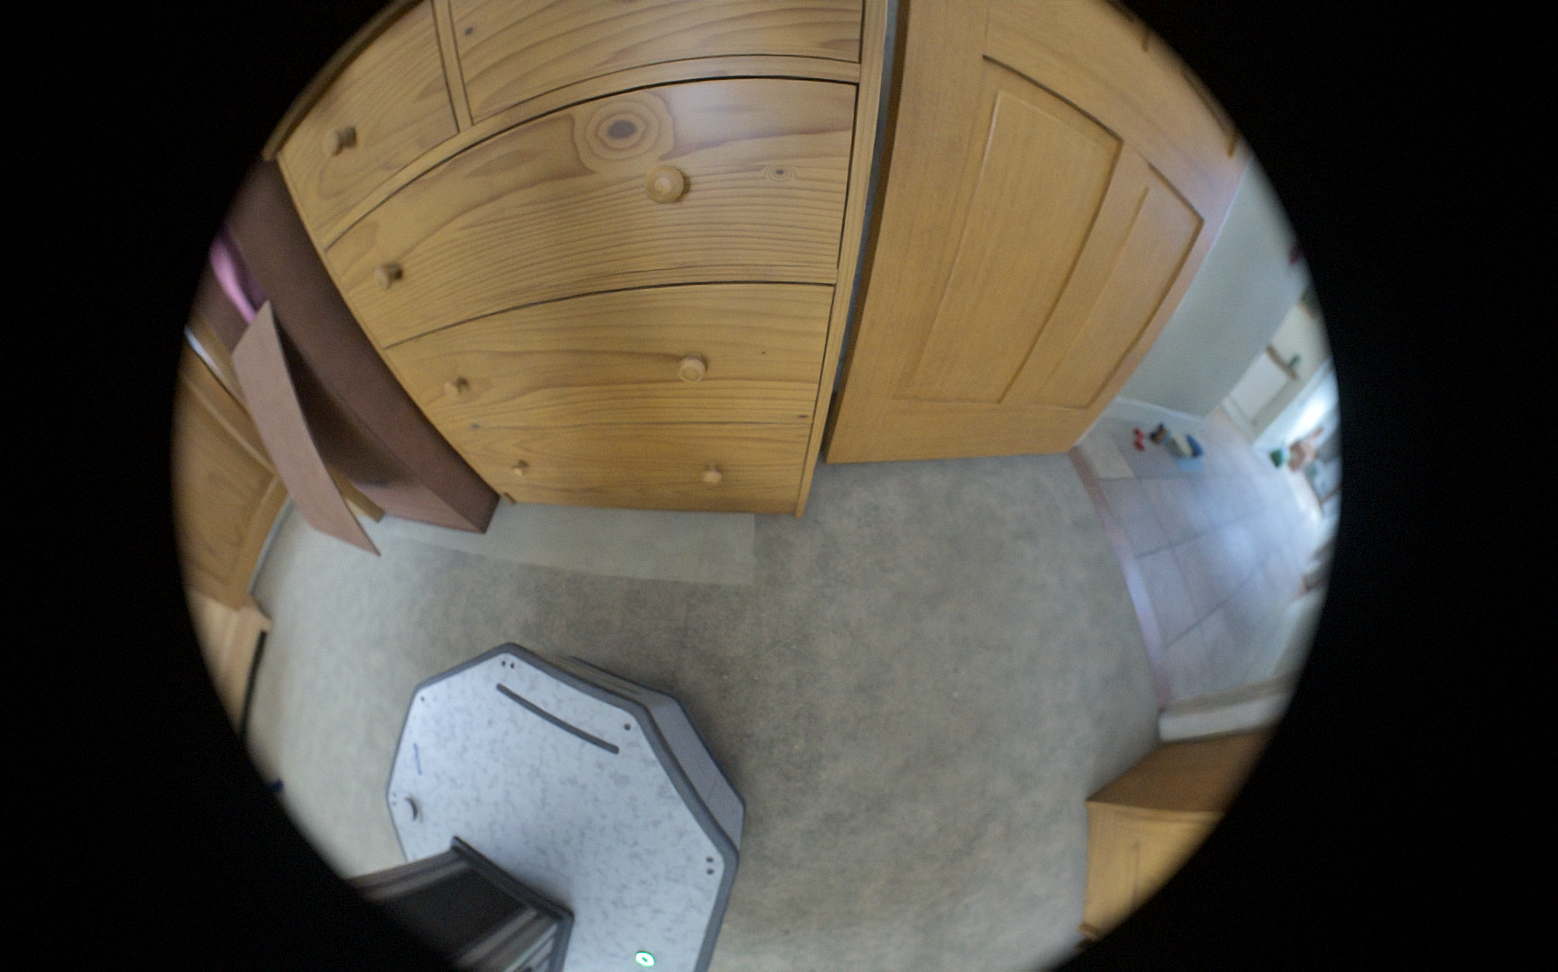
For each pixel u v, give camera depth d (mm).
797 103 168
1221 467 778
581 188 217
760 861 302
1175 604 459
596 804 208
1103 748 311
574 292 307
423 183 163
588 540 679
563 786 214
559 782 216
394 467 437
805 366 395
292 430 216
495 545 656
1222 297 366
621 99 157
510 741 235
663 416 471
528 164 187
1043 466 800
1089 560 601
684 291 316
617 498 692
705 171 218
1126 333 445
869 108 165
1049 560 617
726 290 316
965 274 411
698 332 358
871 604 595
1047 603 553
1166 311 365
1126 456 827
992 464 806
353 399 302
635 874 160
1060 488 748
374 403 350
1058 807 266
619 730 264
